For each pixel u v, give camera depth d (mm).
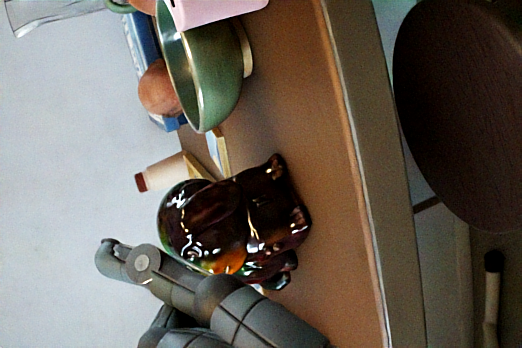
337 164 306
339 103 276
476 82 504
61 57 932
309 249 422
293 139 366
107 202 1038
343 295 378
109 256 239
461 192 603
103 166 1017
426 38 558
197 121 426
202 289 211
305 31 279
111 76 975
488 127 512
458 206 618
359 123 276
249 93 430
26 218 989
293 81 325
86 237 1042
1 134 929
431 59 566
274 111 384
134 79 992
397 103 675
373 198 291
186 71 447
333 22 256
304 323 196
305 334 188
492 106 493
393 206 297
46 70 928
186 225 370
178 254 382
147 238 1086
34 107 939
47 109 949
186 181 399
